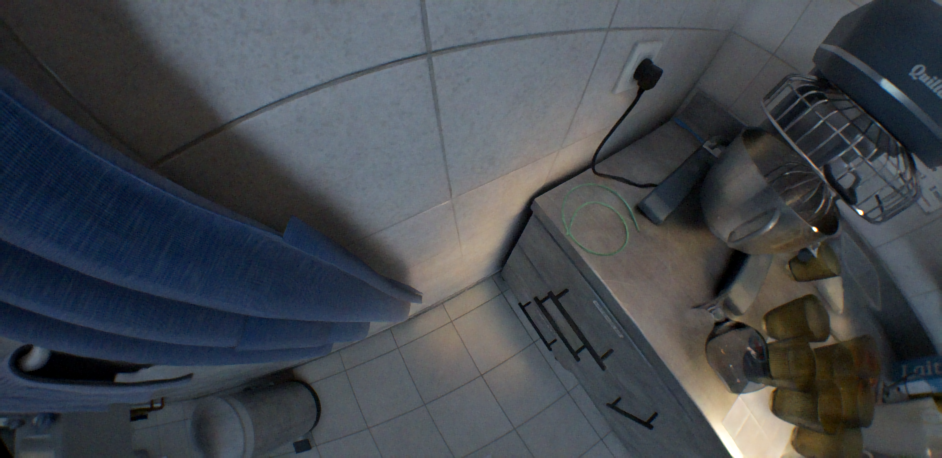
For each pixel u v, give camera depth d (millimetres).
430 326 988
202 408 333
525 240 540
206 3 56
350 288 219
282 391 608
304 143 136
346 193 193
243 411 394
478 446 655
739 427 149
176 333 82
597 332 389
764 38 333
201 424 296
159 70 58
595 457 590
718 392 191
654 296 299
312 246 132
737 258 323
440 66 149
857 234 222
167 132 76
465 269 693
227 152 107
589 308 385
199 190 108
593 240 364
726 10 296
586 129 355
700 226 373
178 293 65
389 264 364
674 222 381
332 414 691
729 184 254
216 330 113
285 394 602
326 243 148
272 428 435
